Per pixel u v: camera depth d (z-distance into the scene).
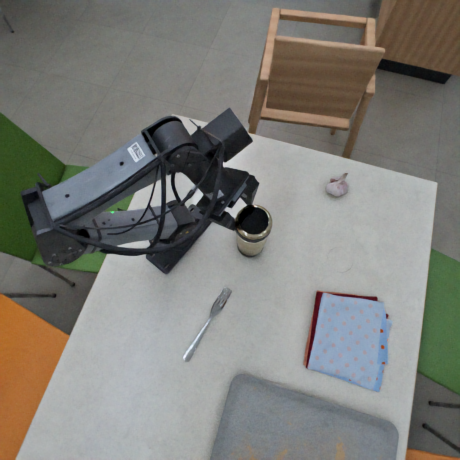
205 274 0.785
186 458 0.651
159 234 0.484
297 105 1.059
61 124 1.861
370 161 1.724
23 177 1.033
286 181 0.869
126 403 0.690
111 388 0.701
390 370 0.700
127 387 0.701
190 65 1.994
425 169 1.699
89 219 0.466
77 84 1.965
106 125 1.849
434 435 1.273
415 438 1.272
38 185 0.441
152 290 0.775
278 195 0.855
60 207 0.435
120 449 0.659
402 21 1.610
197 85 1.936
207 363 0.715
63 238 0.458
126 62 2.018
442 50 1.677
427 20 1.565
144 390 0.698
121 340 0.736
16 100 1.935
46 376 0.966
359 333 0.717
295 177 0.872
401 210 0.831
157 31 2.108
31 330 1.015
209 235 0.820
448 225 1.586
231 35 2.077
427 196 0.843
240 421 0.668
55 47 2.084
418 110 1.834
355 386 0.691
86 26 2.145
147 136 0.443
